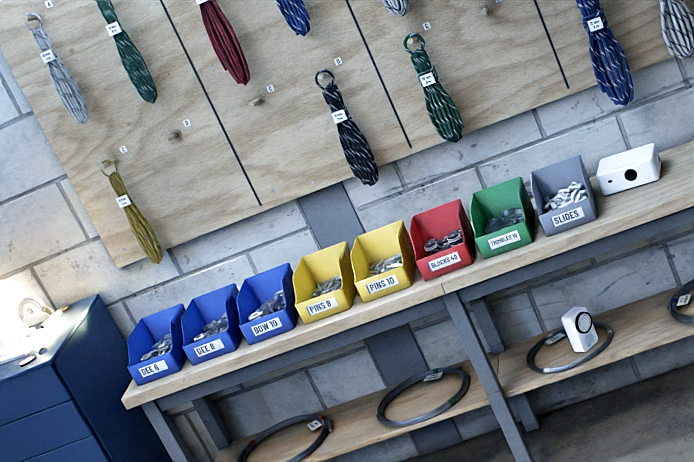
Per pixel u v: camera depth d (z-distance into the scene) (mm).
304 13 3628
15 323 3833
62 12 3682
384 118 3832
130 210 3883
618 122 3863
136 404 3793
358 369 4233
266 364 3786
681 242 4031
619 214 3557
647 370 4233
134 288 4104
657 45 3731
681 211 3571
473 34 3719
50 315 4069
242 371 3796
